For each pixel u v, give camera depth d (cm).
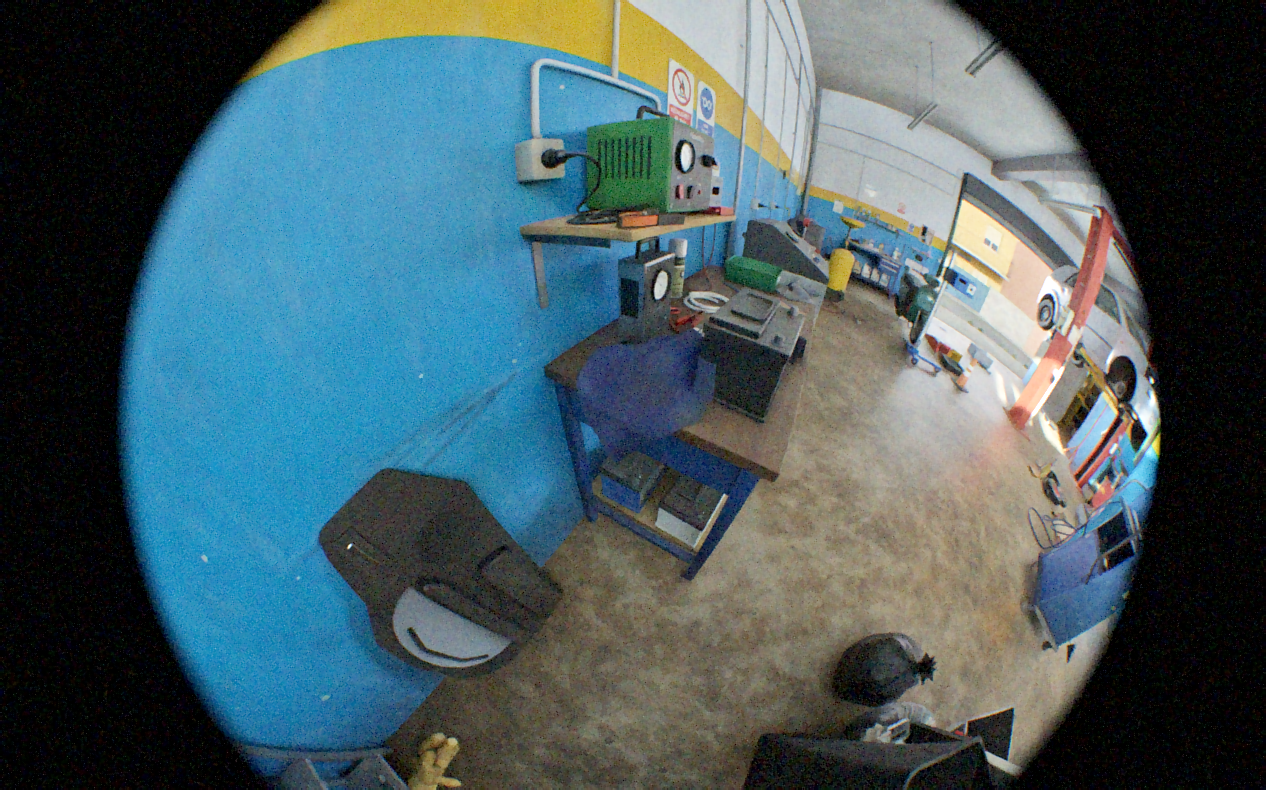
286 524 22.9
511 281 52.5
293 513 24.4
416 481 46.8
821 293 129.1
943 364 270.3
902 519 123.7
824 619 93.6
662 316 80.6
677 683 81.1
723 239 147.0
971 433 174.6
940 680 51.8
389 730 42.3
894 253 406.1
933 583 91.8
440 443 52.3
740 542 123.8
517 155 37.1
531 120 33.8
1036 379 142.8
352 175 17.4
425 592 46.8
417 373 42.5
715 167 101.0
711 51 52.9
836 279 357.4
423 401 45.6
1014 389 266.1
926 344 311.9
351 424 33.4
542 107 34.1
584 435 104.3
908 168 283.9
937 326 400.2
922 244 367.8
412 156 23.2
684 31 38.9
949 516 118.8
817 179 430.7
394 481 42.6
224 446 11.7
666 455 69.1
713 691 77.8
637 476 102.9
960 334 410.0
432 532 51.0
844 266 338.0
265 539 18.5
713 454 56.7
